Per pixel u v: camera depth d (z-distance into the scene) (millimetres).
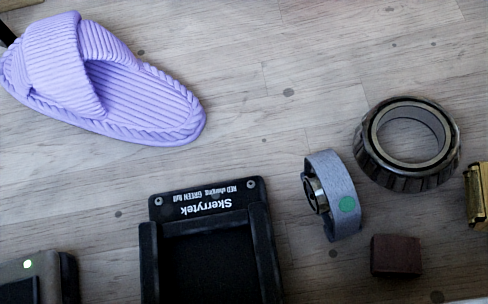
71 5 566
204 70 492
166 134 440
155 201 408
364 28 485
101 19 548
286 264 390
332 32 489
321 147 432
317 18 500
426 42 466
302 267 386
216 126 459
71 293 385
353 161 421
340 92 455
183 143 450
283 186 421
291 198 415
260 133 449
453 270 368
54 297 363
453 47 459
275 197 417
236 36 506
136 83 469
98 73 481
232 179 431
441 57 456
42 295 362
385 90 449
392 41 473
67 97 431
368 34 481
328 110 448
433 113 398
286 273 386
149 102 457
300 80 468
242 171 434
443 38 465
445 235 381
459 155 409
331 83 461
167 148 457
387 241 360
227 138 452
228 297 363
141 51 517
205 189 407
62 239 430
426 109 400
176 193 410
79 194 449
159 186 440
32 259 377
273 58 486
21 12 574
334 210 344
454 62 451
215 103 472
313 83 465
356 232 390
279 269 372
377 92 449
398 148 420
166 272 375
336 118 443
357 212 349
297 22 502
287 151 436
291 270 387
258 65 485
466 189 382
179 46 512
